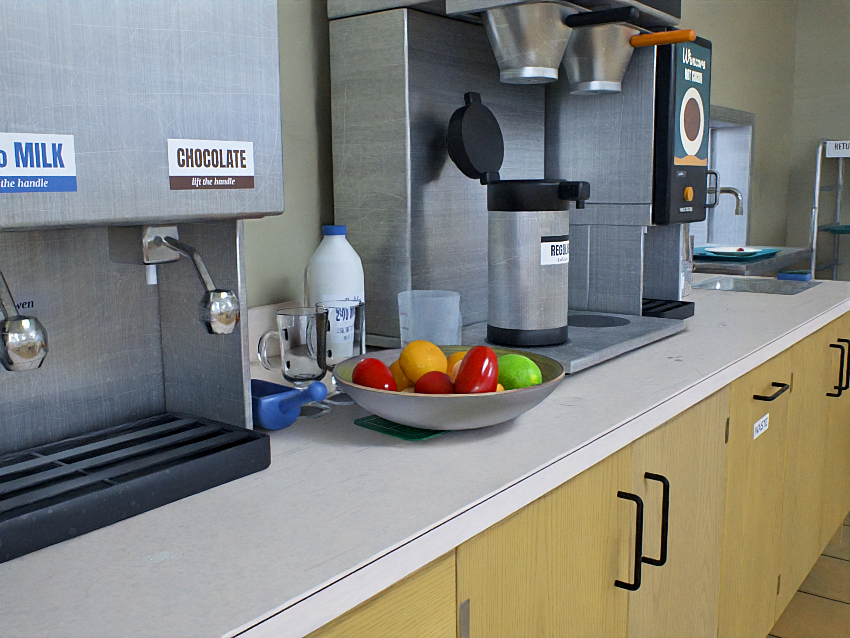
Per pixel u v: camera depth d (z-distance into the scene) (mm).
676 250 2079
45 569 725
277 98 933
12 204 708
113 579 706
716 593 1667
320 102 1702
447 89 1631
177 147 834
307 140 1683
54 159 733
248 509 859
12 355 680
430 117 1596
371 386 1110
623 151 1880
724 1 3537
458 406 1017
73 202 752
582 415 1193
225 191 887
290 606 668
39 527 758
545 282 1501
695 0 3273
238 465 941
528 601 1038
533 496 974
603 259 1944
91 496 798
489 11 1456
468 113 1558
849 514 3096
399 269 1599
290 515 842
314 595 690
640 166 1860
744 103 3858
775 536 2013
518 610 1019
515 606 1012
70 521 782
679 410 1336
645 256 2130
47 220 734
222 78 871
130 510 833
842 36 4328
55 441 963
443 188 1648
